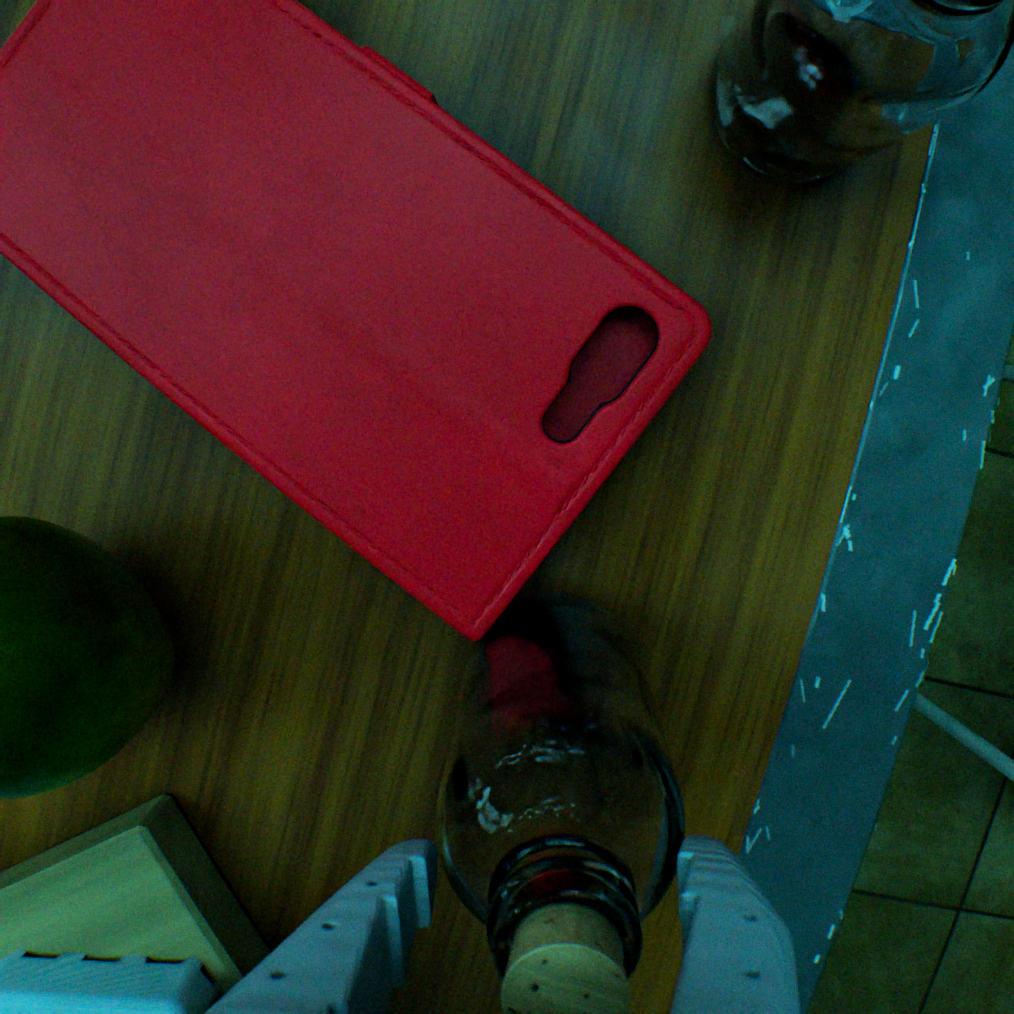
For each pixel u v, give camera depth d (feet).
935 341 0.617
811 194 0.629
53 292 0.587
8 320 0.652
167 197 0.586
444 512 0.568
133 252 0.586
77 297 0.586
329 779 0.624
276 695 0.629
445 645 0.625
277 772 0.626
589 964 0.290
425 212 0.578
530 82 0.642
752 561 0.618
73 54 0.595
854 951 3.300
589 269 0.571
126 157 0.589
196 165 0.587
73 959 0.563
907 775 3.330
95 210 0.588
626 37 0.640
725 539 0.620
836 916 0.599
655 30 0.640
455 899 0.615
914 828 3.317
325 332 0.577
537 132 0.640
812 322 0.624
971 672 3.339
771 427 0.622
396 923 0.333
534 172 0.639
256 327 0.579
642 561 0.622
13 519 0.495
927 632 0.607
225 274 0.582
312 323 0.578
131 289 0.585
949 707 3.336
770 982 0.268
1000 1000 3.254
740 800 0.610
